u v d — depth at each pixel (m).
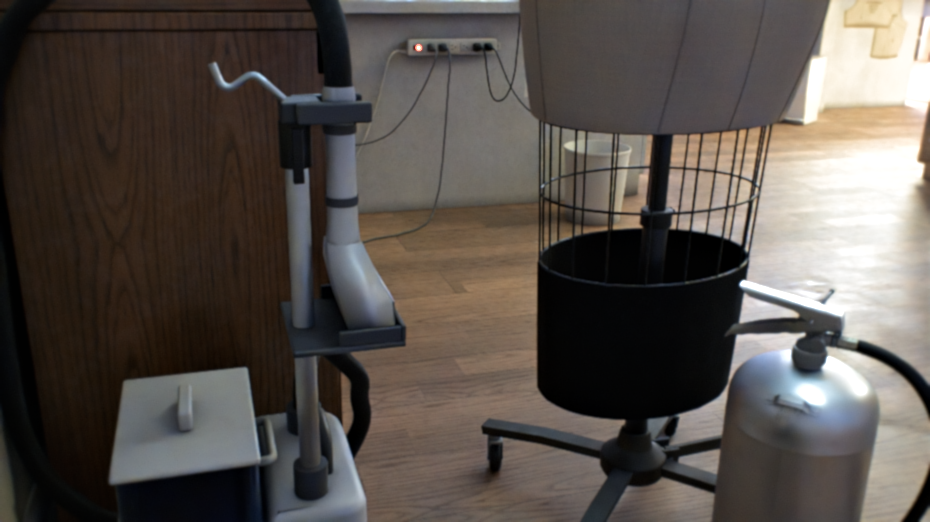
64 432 1.309
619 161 2.949
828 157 4.158
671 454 1.432
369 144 3.041
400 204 3.146
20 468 1.311
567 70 1.104
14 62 1.104
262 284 1.323
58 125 1.169
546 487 1.516
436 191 3.170
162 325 1.299
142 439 1.026
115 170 1.208
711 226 3.036
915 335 2.168
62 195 1.199
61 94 1.157
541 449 1.633
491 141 3.168
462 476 1.544
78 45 1.144
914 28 5.560
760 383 1.040
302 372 1.000
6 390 1.215
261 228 1.294
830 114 5.358
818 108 5.394
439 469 1.564
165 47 1.175
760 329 1.068
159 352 1.311
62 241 1.219
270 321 1.346
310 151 0.921
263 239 1.301
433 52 2.966
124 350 1.295
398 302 2.318
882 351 1.003
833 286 2.489
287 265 1.325
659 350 1.241
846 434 0.993
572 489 1.512
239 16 1.186
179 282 1.285
